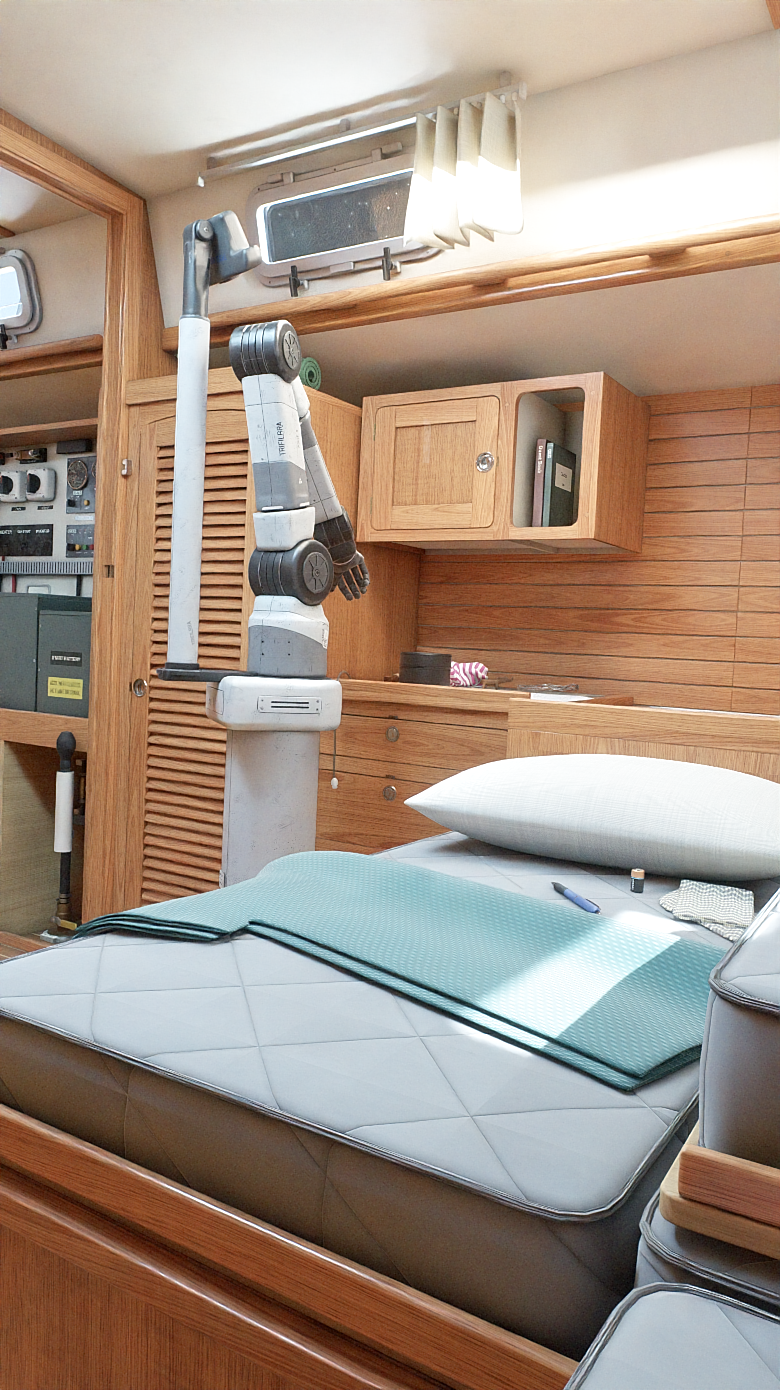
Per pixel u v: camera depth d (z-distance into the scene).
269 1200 0.622
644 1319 0.440
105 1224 0.687
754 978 0.524
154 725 2.377
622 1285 0.544
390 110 1.954
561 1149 0.584
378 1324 0.560
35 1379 0.739
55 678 2.584
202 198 2.317
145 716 2.380
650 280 1.859
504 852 1.396
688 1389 0.398
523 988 0.809
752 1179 0.479
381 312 2.137
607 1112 0.633
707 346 2.074
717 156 1.734
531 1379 0.510
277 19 1.714
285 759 1.743
